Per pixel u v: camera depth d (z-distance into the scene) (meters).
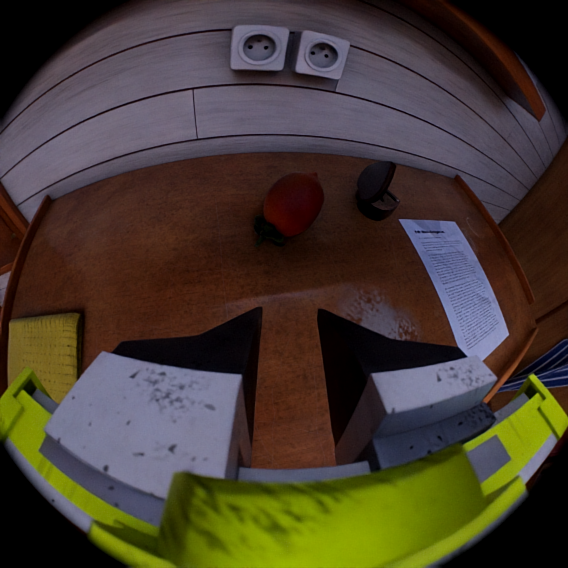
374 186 0.240
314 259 0.228
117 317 0.168
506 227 0.709
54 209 0.218
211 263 0.210
